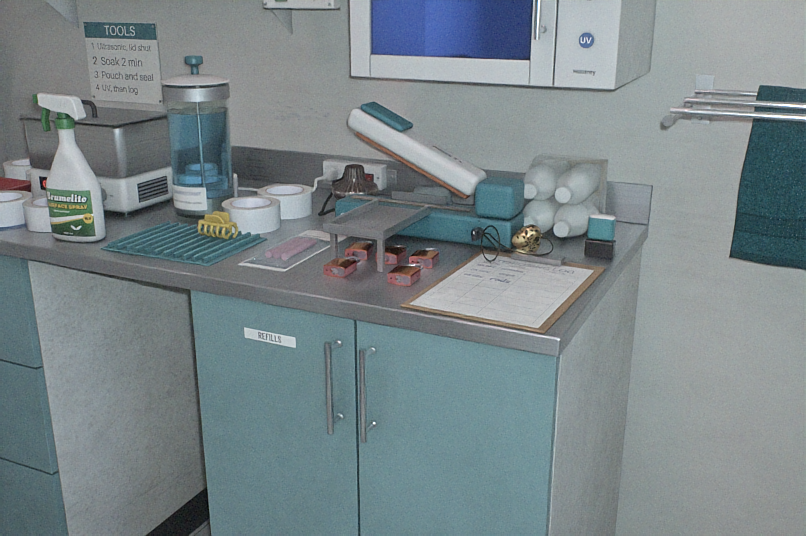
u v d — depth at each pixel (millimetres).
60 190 1560
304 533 1495
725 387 1736
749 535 1807
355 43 1535
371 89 1890
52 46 2263
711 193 1638
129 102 2199
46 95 1527
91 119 1732
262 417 1459
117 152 1711
